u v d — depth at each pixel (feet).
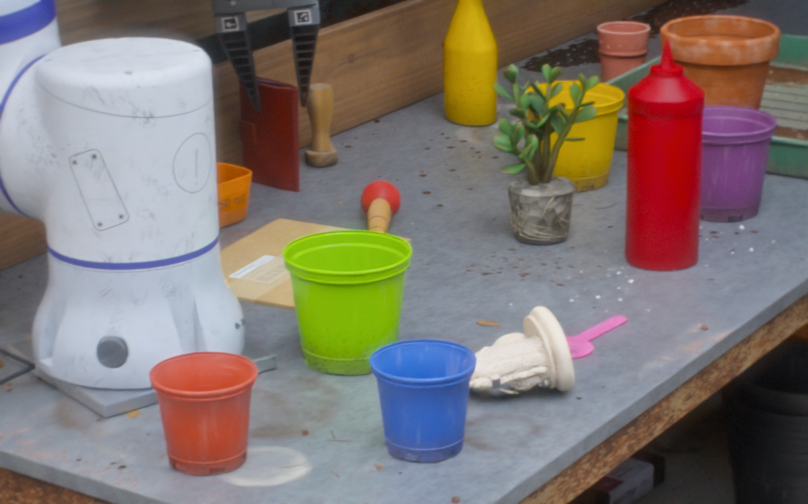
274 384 6.285
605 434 5.995
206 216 6.184
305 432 5.938
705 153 7.562
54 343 6.193
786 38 9.744
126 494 5.620
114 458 5.800
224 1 7.680
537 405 6.103
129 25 7.752
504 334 6.642
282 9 8.520
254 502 5.525
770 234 7.529
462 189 8.097
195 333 6.227
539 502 5.770
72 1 7.471
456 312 6.835
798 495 9.378
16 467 5.848
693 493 10.456
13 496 5.923
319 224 7.719
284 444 5.873
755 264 7.227
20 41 6.218
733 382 9.482
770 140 7.640
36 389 6.276
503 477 5.645
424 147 8.651
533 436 5.896
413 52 9.220
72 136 5.980
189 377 5.820
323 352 6.321
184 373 5.811
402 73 9.177
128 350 6.122
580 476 5.954
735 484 9.626
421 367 5.891
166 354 6.126
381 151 8.606
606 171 8.074
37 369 6.350
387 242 6.489
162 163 6.007
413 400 5.656
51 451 5.850
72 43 7.511
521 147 8.629
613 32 9.346
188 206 6.103
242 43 7.858
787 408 9.250
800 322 7.165
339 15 9.442
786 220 7.677
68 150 6.004
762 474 9.397
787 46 9.750
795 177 8.162
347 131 8.898
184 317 6.189
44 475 5.789
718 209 7.640
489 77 8.861
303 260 6.469
